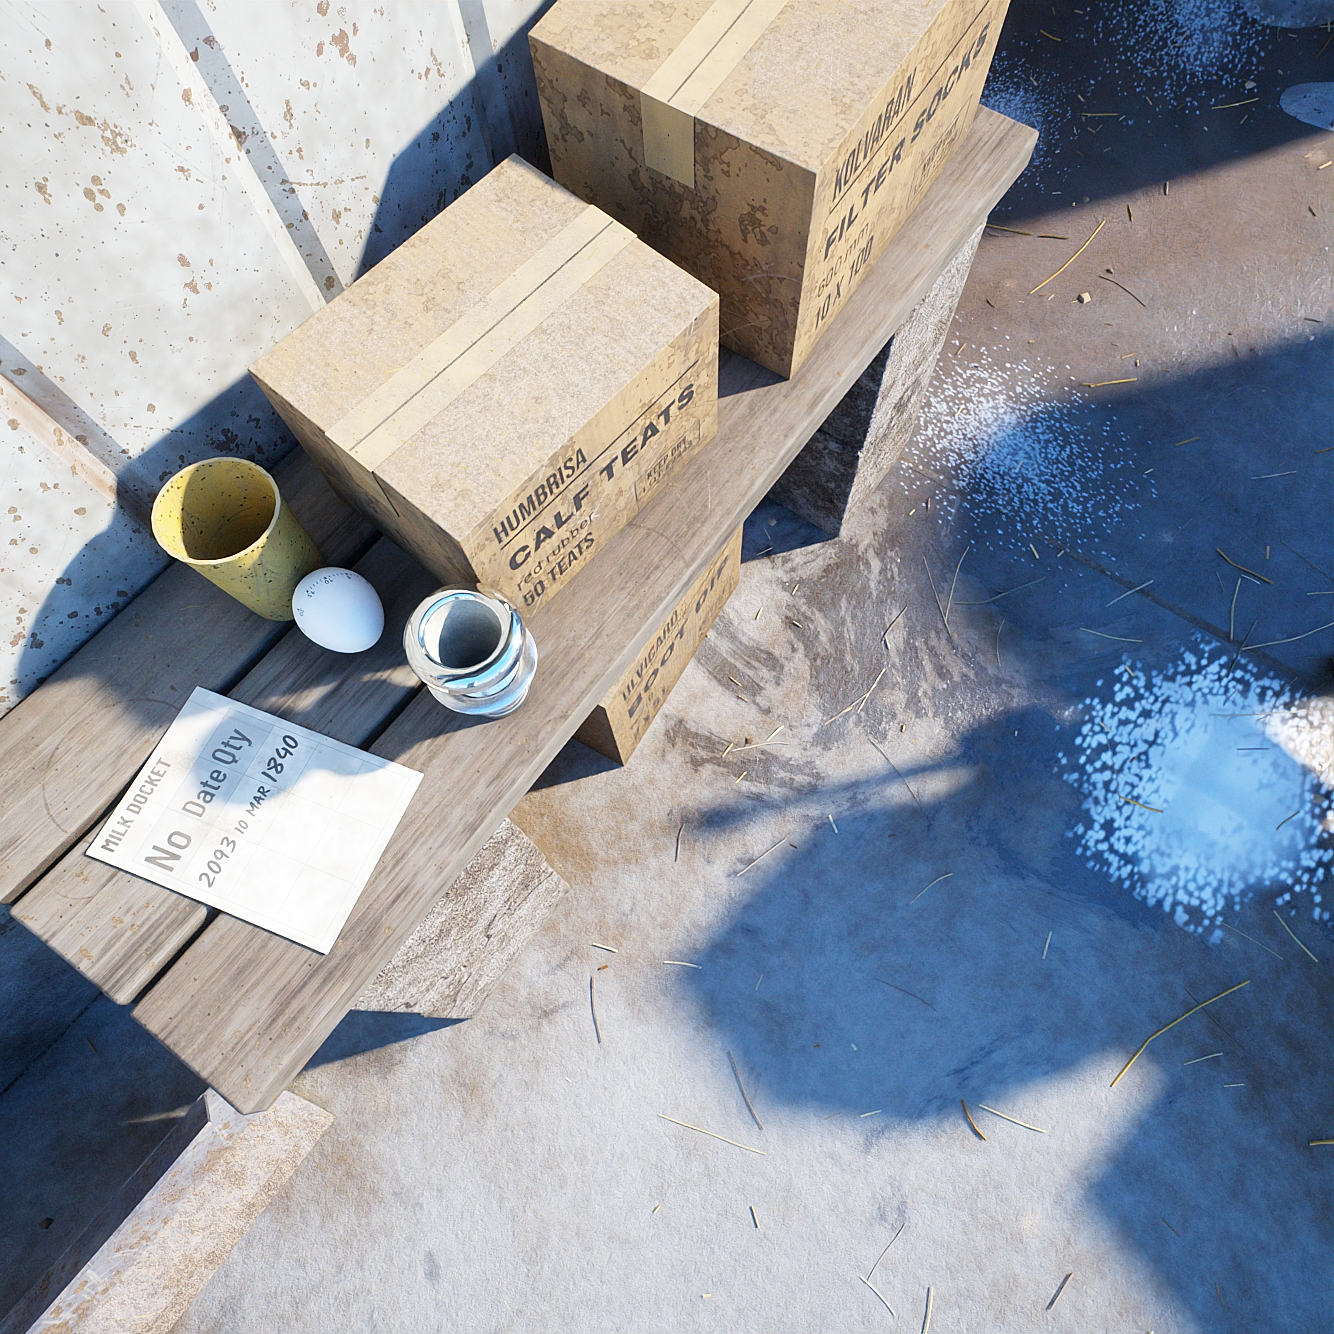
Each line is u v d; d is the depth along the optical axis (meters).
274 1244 1.032
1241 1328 0.997
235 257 0.716
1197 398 1.400
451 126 0.821
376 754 0.755
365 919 0.709
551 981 1.119
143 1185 0.851
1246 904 1.139
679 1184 1.042
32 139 0.581
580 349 0.686
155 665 0.787
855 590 1.299
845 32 0.722
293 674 0.782
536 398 0.672
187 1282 1.015
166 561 0.824
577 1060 1.088
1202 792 1.188
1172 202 1.531
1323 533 1.315
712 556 0.845
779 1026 1.097
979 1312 0.998
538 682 0.775
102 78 0.593
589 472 0.713
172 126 0.634
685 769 1.210
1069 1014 1.098
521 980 1.120
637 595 0.803
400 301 0.704
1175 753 1.207
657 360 0.689
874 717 1.231
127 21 0.591
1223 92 1.604
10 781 0.753
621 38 0.725
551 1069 1.085
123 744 0.762
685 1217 1.031
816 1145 1.053
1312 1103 1.065
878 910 1.142
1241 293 1.464
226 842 0.729
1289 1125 1.057
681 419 0.782
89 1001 1.122
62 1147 1.072
